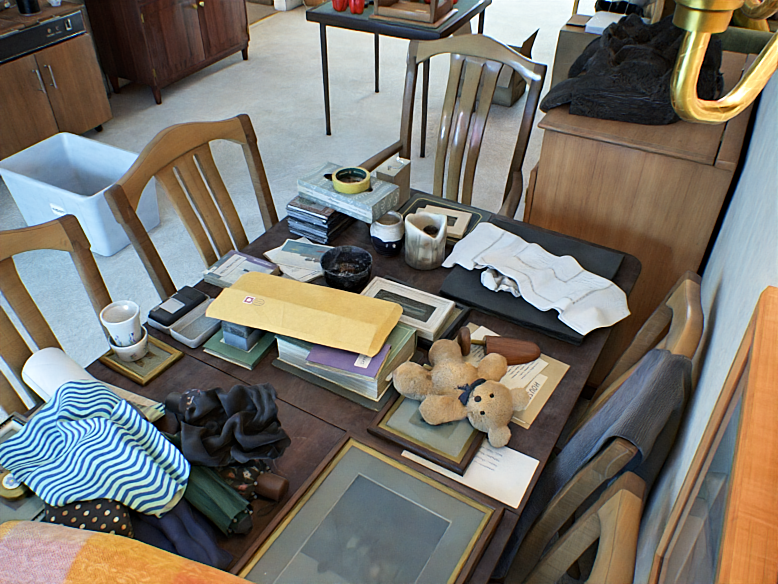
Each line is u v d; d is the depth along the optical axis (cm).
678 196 172.6
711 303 123.5
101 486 99.4
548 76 461.1
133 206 144.6
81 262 134.9
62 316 261.3
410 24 327.5
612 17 389.8
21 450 113.9
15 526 90.0
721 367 79.0
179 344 140.6
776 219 74.8
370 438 121.7
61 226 130.9
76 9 341.5
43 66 334.9
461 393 120.2
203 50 435.4
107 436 106.3
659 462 105.3
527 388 131.4
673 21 17.2
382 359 125.8
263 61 478.6
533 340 142.5
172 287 155.3
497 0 602.6
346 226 174.6
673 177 170.4
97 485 99.7
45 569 84.8
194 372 134.3
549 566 99.6
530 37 401.9
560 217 192.4
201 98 426.6
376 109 415.8
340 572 100.6
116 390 129.7
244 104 420.0
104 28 400.0
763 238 80.5
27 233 126.2
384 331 130.6
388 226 159.3
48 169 313.4
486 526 105.5
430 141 382.2
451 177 224.5
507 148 376.2
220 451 106.8
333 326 128.7
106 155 308.6
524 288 148.3
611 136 171.9
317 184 164.9
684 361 96.7
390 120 403.5
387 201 162.1
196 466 105.5
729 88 196.3
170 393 122.6
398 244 162.8
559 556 97.2
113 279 279.9
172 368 135.1
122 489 100.0
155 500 101.1
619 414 105.3
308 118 404.7
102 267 286.3
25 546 86.9
